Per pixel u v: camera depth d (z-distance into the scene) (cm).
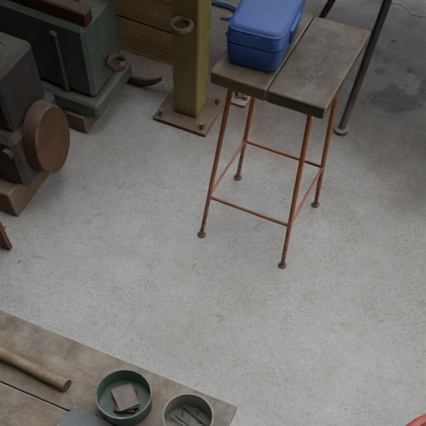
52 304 149.4
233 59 116.2
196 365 140.8
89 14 152.8
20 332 95.2
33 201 167.1
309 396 136.7
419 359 142.0
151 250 159.0
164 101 187.2
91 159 175.9
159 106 187.9
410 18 208.9
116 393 87.5
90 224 163.3
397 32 205.4
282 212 166.3
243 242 160.7
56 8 153.3
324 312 149.0
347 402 136.0
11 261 156.2
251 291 152.3
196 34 159.5
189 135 181.6
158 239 161.0
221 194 169.7
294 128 183.3
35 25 159.5
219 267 156.3
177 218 164.9
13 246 158.8
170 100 187.4
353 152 178.1
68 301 150.0
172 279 154.1
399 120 184.6
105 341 144.0
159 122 184.3
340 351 143.1
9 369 91.7
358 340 144.8
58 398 89.2
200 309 149.3
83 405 88.6
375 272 155.5
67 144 158.0
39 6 155.2
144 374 91.5
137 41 195.9
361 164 175.6
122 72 178.6
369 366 141.0
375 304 150.3
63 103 175.4
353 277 154.7
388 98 189.6
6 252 157.7
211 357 142.0
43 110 143.1
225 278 154.4
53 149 152.5
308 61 117.5
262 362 141.4
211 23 208.3
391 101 188.9
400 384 138.5
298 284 153.5
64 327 145.9
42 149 147.8
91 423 86.3
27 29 161.9
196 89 174.1
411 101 188.8
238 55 114.9
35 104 144.0
